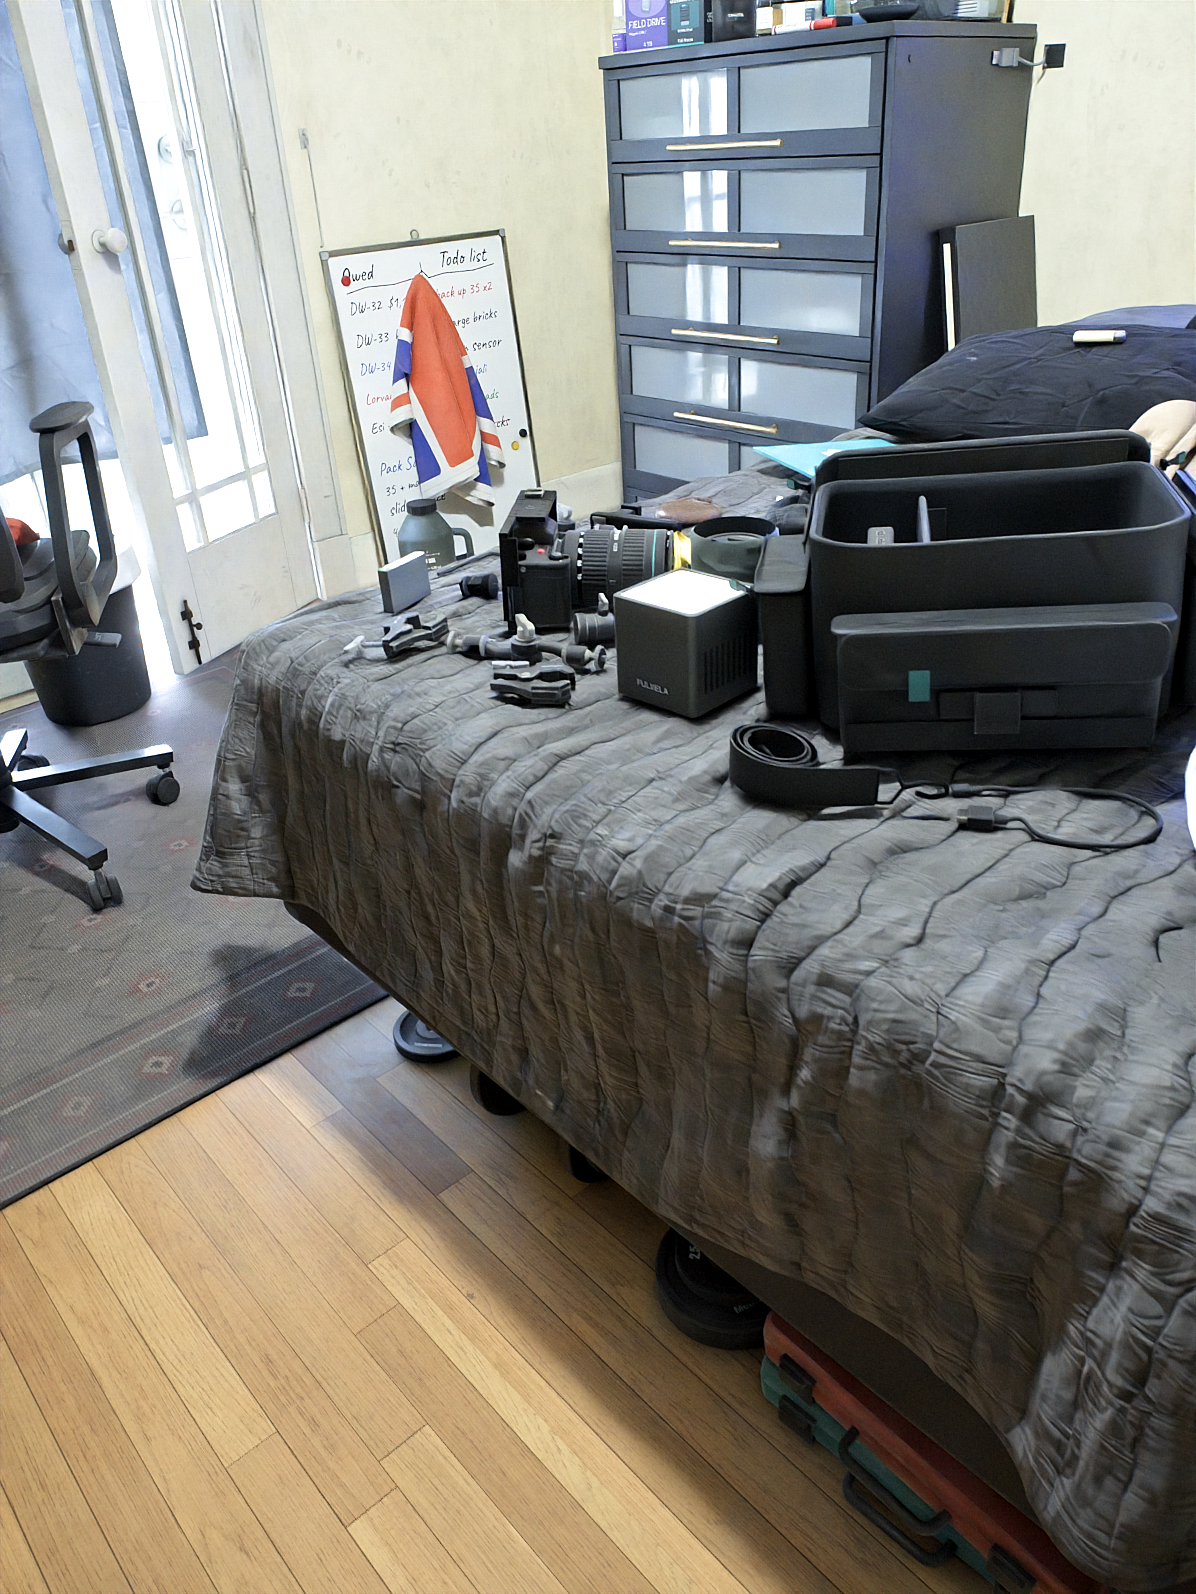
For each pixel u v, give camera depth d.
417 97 2.896
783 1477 1.071
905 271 2.319
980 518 1.082
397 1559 1.026
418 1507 1.066
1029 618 0.891
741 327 2.587
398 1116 1.503
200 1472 1.105
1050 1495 0.689
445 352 3.067
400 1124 1.490
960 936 0.774
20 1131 1.508
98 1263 1.325
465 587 1.378
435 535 3.030
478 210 3.120
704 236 2.567
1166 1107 0.643
